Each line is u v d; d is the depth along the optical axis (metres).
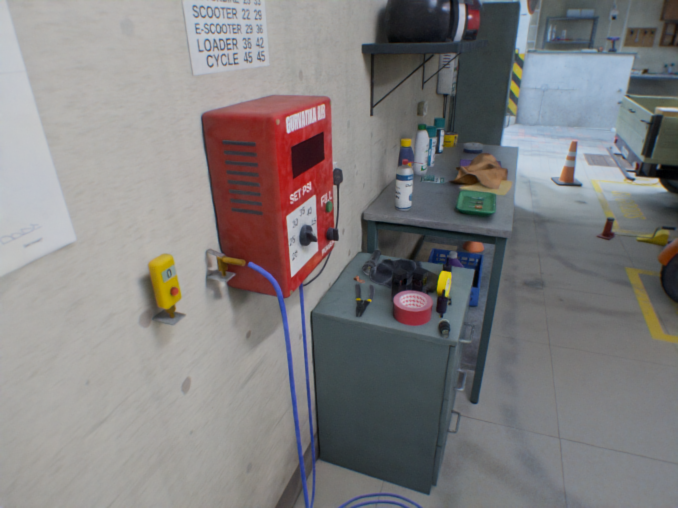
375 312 1.355
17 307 0.509
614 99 7.132
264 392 1.166
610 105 7.191
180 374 0.820
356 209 1.666
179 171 0.736
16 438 0.529
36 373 0.544
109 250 0.625
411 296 1.356
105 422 0.663
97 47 0.555
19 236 0.497
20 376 0.524
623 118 4.099
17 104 0.471
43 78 0.496
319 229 0.961
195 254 0.810
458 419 1.645
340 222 1.521
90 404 0.631
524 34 7.103
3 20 0.443
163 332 0.759
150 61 0.640
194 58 0.722
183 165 0.743
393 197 1.855
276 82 0.983
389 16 1.460
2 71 0.451
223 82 0.808
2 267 0.484
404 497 1.527
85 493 0.644
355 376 1.419
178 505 0.873
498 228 1.540
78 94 0.541
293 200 0.821
